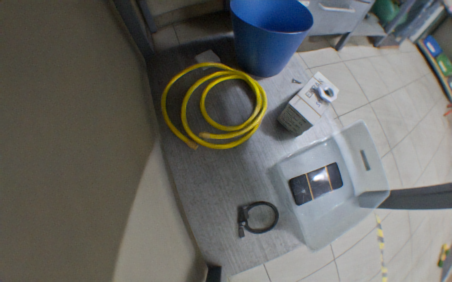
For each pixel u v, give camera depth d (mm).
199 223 396
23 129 75
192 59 528
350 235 625
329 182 400
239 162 436
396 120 787
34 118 90
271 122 464
